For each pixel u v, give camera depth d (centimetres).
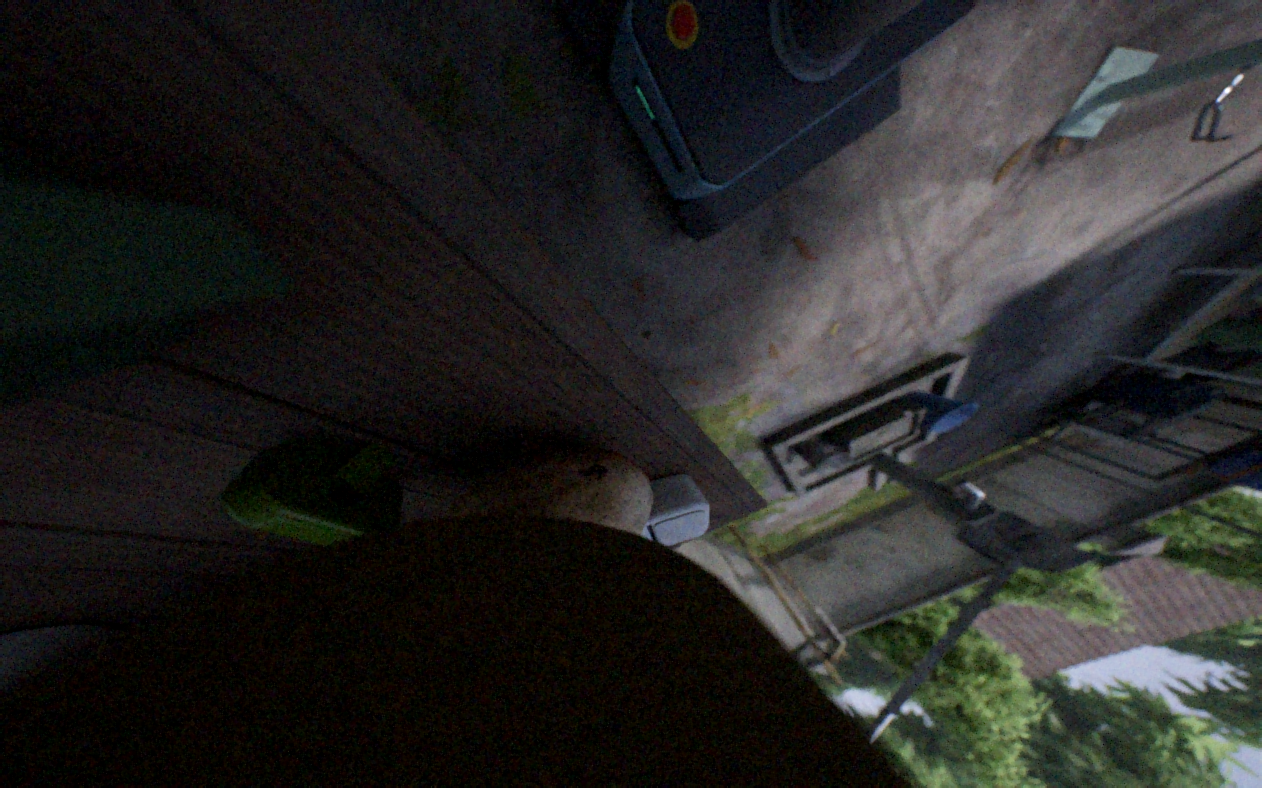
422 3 43.1
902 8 33.3
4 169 5.7
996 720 327.3
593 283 78.1
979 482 339.1
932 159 79.3
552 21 47.3
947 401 148.8
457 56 47.2
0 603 14.8
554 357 13.5
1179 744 645.4
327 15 6.3
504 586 5.2
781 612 258.8
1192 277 165.6
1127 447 305.3
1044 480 314.9
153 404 10.4
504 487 11.1
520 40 47.7
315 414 12.7
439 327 11.2
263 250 5.7
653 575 6.6
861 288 104.8
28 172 6.0
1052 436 282.1
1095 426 246.9
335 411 12.5
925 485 155.0
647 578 6.5
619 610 5.2
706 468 25.1
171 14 5.8
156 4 5.7
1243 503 318.0
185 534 14.9
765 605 232.2
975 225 98.9
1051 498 301.7
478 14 45.0
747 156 49.2
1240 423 282.5
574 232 68.7
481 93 50.5
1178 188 112.6
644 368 15.6
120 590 16.5
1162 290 166.8
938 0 42.2
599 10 41.2
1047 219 105.7
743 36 39.5
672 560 7.6
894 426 154.6
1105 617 331.3
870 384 152.7
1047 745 698.0
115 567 15.2
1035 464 328.4
